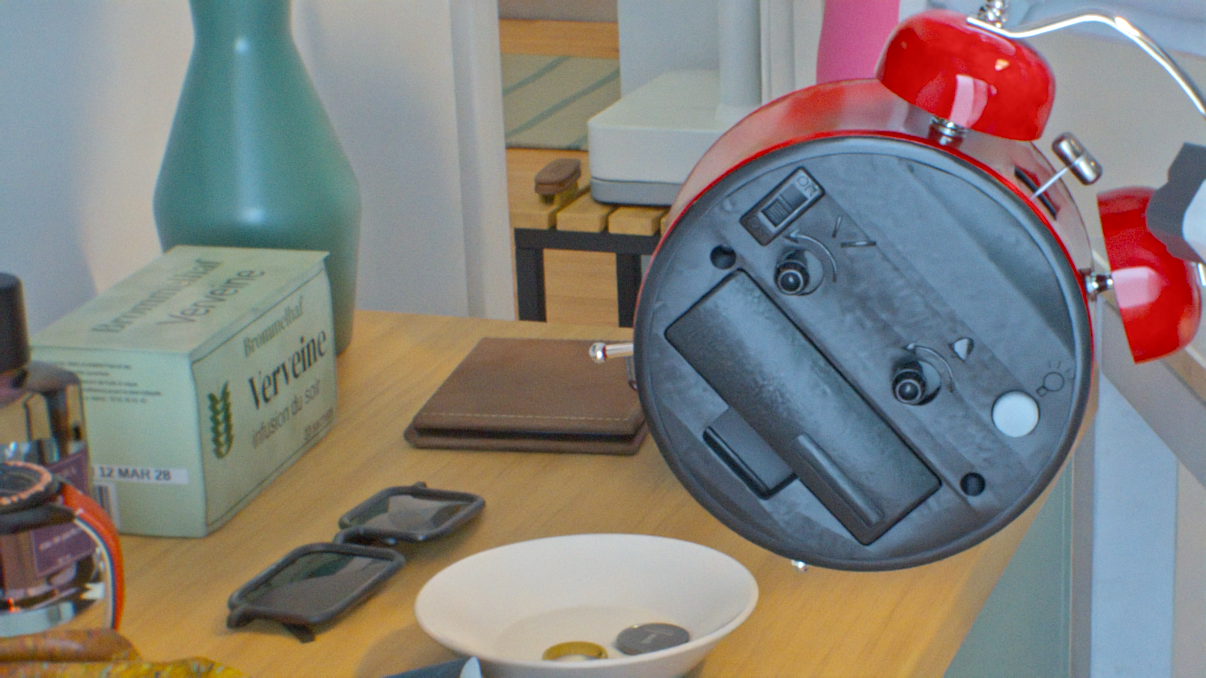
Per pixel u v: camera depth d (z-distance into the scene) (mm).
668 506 1021
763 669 880
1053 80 526
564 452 1077
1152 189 535
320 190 1161
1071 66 2519
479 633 884
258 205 1148
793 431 541
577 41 6157
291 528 1007
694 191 539
